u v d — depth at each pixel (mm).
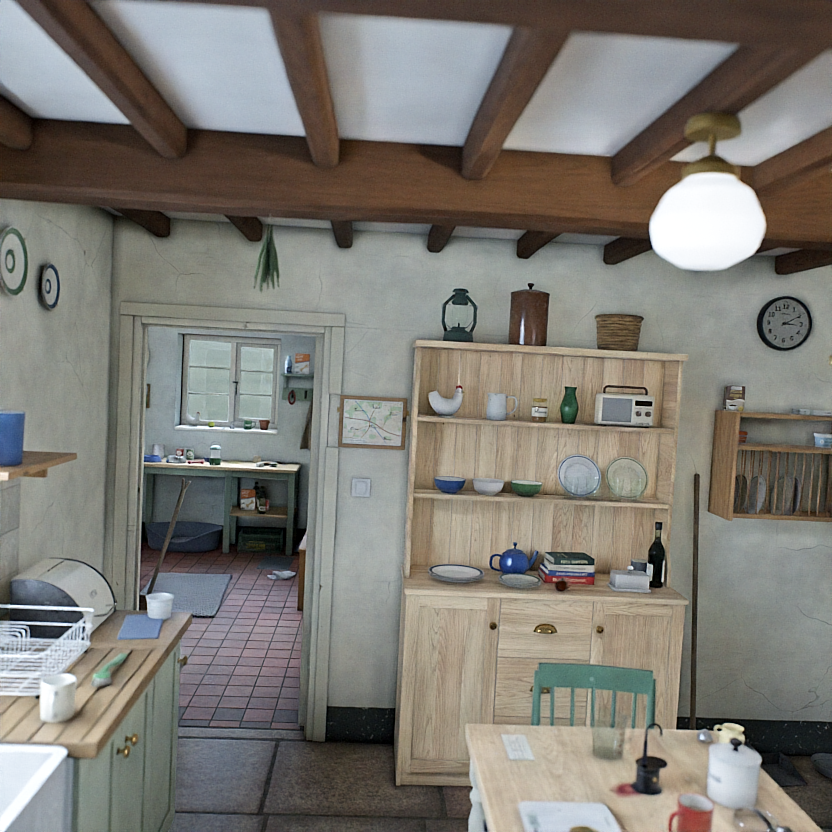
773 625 4071
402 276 3874
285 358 8128
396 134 2237
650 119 1994
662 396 3953
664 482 3869
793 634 4079
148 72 1851
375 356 3890
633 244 3455
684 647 4053
